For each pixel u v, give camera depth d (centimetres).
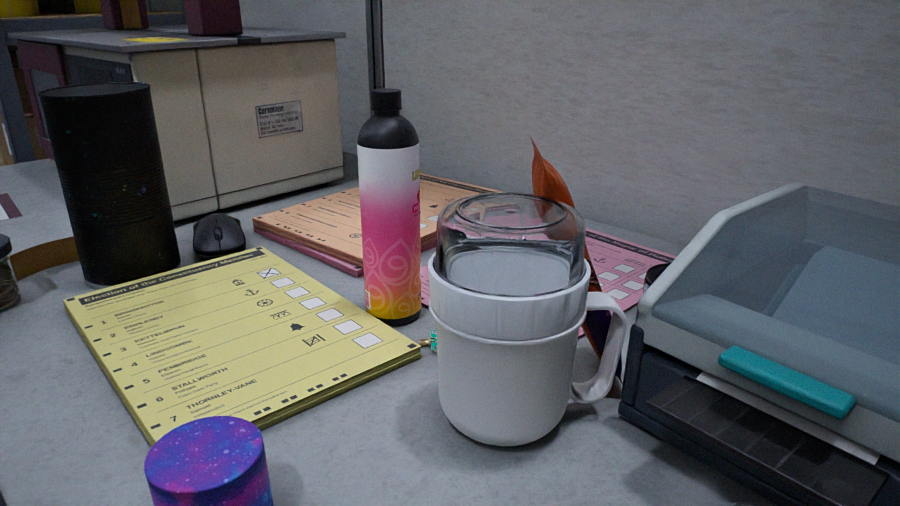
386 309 56.0
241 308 57.5
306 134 91.6
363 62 112.4
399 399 46.7
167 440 34.4
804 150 65.4
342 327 54.4
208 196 82.8
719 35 68.1
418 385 48.4
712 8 67.8
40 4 150.9
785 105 65.5
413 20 100.6
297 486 38.3
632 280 65.7
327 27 116.9
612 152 82.0
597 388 44.4
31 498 36.9
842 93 61.4
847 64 60.3
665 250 74.4
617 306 41.2
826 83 62.1
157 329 53.8
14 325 56.5
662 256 71.8
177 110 76.5
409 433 43.1
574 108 84.1
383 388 48.0
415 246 54.9
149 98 61.1
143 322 54.9
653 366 40.7
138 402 44.0
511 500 37.4
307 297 59.7
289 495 37.6
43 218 84.0
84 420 43.9
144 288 61.3
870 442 31.2
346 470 39.6
